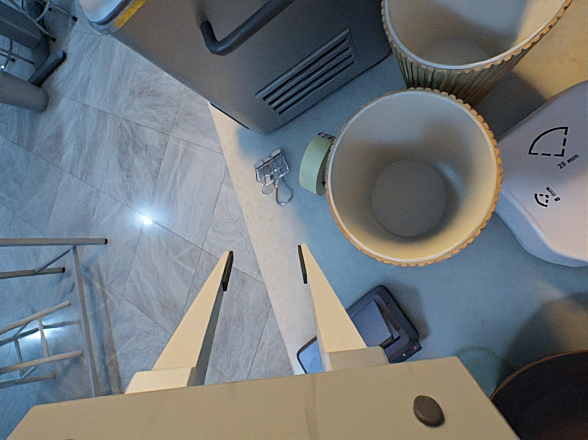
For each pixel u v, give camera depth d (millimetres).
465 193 205
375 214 285
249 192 350
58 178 2037
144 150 1708
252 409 68
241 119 285
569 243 195
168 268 1543
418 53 278
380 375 75
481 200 169
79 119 2003
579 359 193
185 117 1600
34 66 2208
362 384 73
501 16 225
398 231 275
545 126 207
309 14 204
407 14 229
